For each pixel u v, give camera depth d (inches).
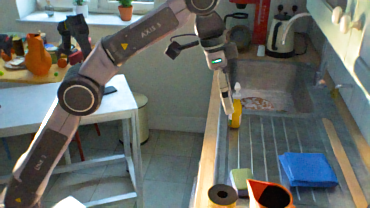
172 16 23.76
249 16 98.34
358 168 46.87
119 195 92.50
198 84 110.55
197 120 116.33
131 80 113.04
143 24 23.98
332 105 61.53
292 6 94.91
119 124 109.22
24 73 88.20
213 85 68.61
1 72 86.37
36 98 76.46
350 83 60.90
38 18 108.49
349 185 44.12
